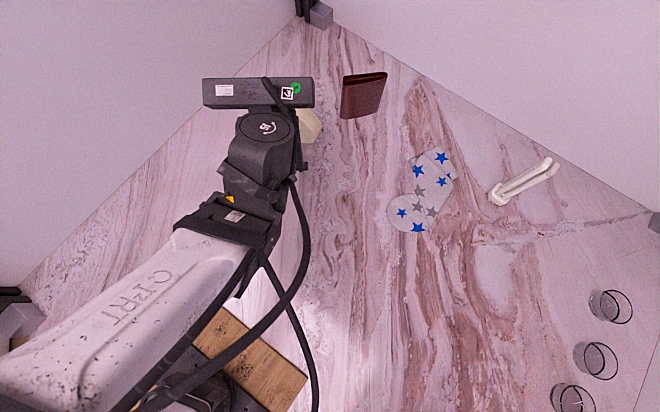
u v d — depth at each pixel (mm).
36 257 510
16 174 408
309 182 588
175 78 532
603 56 440
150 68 481
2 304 461
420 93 659
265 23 641
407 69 677
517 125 627
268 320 187
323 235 557
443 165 603
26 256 493
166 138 598
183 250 234
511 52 516
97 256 532
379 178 595
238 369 478
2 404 119
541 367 503
